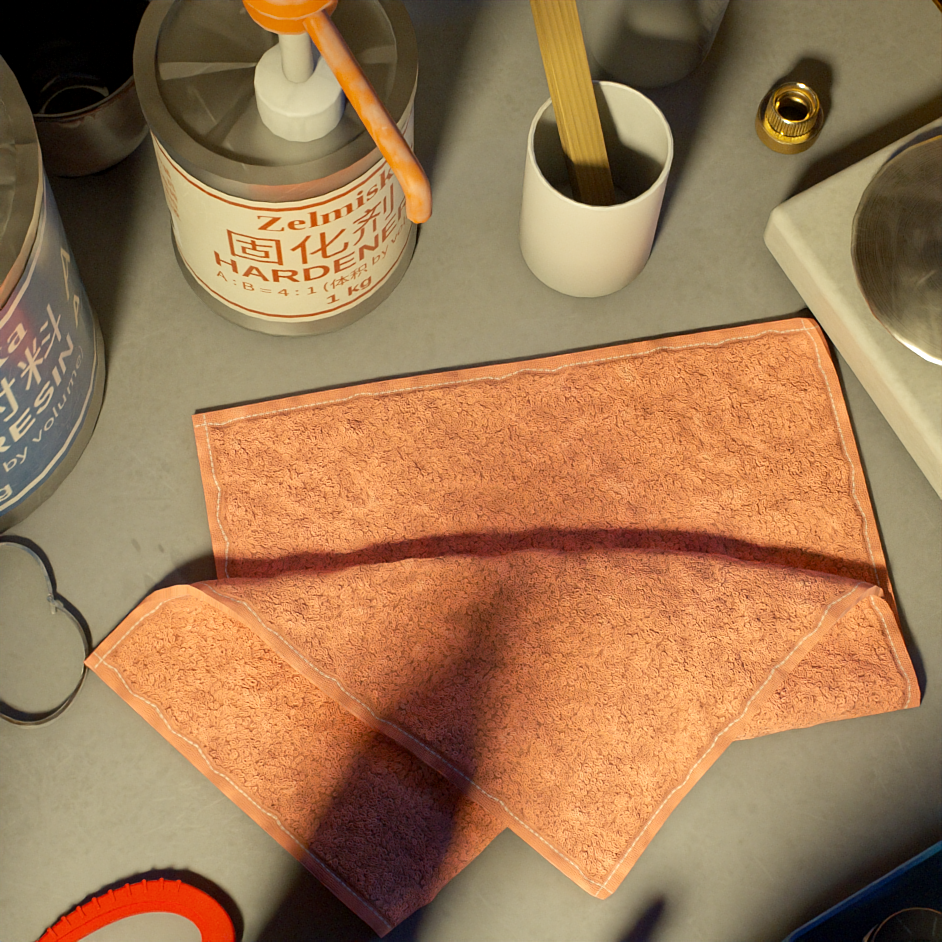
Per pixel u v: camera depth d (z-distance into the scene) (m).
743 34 1.055
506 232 1.018
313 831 0.907
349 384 0.992
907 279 0.960
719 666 0.924
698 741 0.923
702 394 0.990
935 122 1.000
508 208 1.023
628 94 0.945
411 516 0.968
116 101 0.938
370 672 0.930
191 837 0.924
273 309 0.972
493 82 1.044
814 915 0.919
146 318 1.001
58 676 0.946
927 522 0.976
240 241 0.913
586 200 0.968
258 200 0.875
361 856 0.903
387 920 0.902
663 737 0.922
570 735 0.914
